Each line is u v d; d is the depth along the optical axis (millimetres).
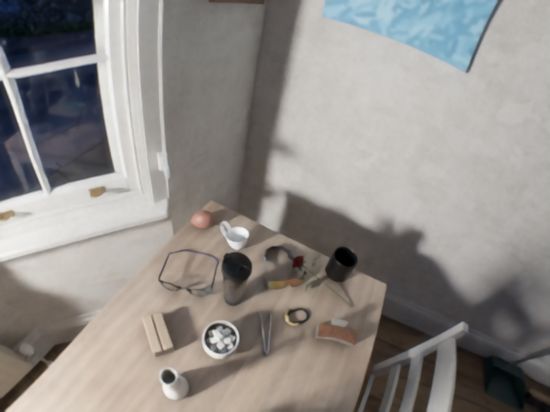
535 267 937
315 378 605
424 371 1316
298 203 1425
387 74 884
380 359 1367
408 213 1159
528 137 717
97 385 491
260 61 1075
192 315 679
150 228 971
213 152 1081
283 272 828
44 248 692
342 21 808
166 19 555
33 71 467
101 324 603
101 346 562
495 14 584
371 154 1093
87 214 787
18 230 667
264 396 558
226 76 919
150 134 727
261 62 1076
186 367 578
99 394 477
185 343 621
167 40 596
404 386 1247
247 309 720
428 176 1021
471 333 1337
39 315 936
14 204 634
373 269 1444
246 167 1447
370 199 1215
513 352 1242
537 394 1129
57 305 961
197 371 576
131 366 548
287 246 907
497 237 984
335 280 807
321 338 684
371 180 1160
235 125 1154
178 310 681
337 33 878
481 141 832
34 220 688
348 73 949
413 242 1228
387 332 1500
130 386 512
